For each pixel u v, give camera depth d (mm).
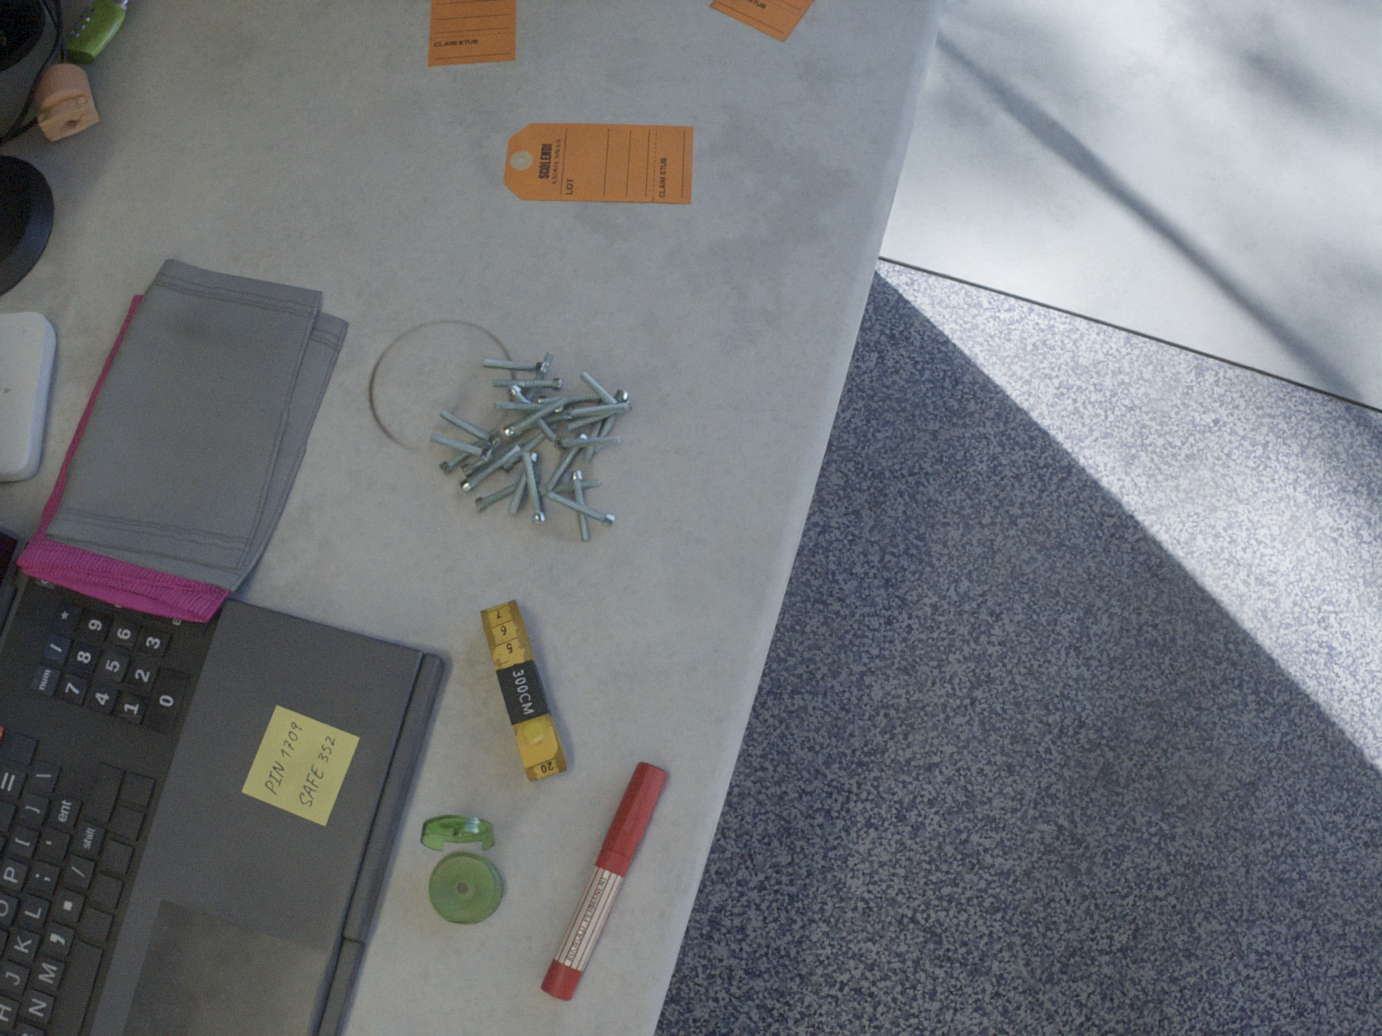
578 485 693
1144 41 1722
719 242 755
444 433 713
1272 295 1582
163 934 599
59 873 606
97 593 645
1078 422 1518
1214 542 1467
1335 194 1639
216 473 694
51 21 821
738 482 704
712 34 809
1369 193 1641
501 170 772
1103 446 1508
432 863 634
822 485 1490
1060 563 1458
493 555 689
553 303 741
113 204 767
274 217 762
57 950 592
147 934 599
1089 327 1562
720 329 735
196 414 706
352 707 640
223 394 710
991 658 1421
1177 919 1319
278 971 594
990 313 1568
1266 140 1667
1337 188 1642
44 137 786
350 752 631
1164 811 1360
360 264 750
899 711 1401
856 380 1535
